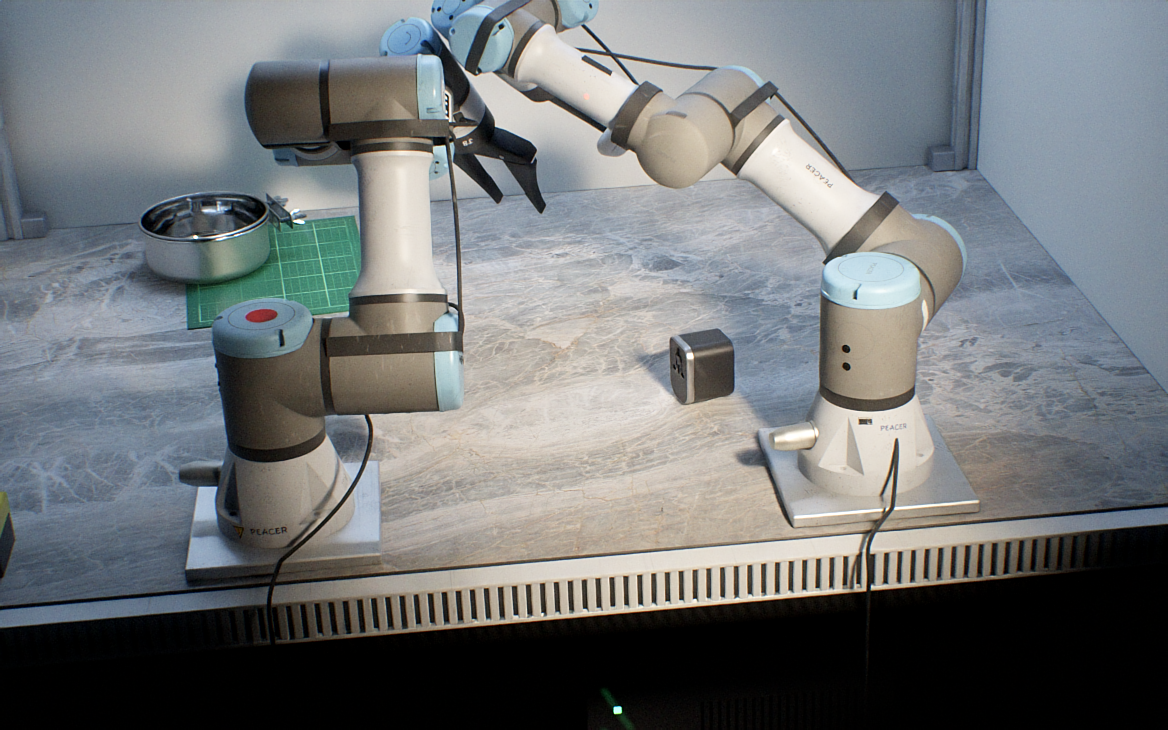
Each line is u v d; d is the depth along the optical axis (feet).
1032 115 7.558
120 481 6.139
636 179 8.335
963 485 5.823
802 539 5.676
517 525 5.794
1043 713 7.740
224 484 5.692
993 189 8.150
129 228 8.133
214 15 7.820
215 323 5.507
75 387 6.769
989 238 7.667
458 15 6.276
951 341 6.828
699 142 5.743
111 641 5.478
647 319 7.098
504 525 5.797
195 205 7.851
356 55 7.957
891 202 5.983
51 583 5.600
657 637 7.364
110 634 5.467
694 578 5.601
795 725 7.257
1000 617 8.369
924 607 8.463
